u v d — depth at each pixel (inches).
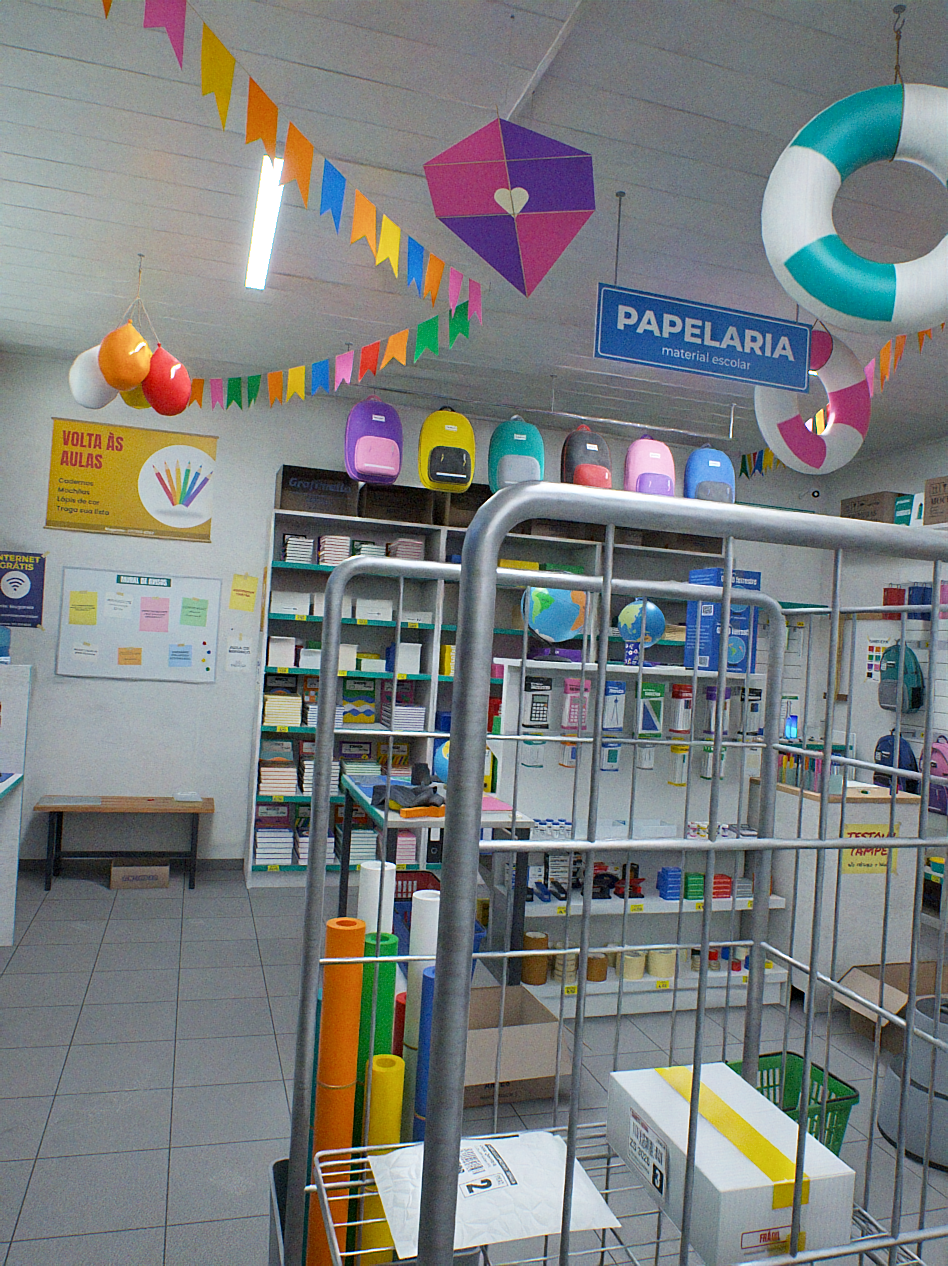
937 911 203.18
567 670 152.90
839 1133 98.97
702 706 160.50
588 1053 126.28
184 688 207.58
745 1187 38.15
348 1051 52.91
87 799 194.07
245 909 181.67
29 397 197.84
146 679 204.63
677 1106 45.06
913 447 226.57
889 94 73.91
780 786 156.01
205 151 107.90
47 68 92.74
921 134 73.94
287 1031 127.15
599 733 23.07
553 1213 39.72
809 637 50.90
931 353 160.77
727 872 162.07
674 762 154.01
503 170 82.74
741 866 162.92
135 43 87.97
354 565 46.02
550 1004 136.89
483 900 163.37
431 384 202.10
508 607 230.10
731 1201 37.91
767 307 145.20
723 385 188.64
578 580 49.66
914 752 219.61
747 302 143.73
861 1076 123.66
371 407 174.80
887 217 113.10
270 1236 59.05
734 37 81.86
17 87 96.40
